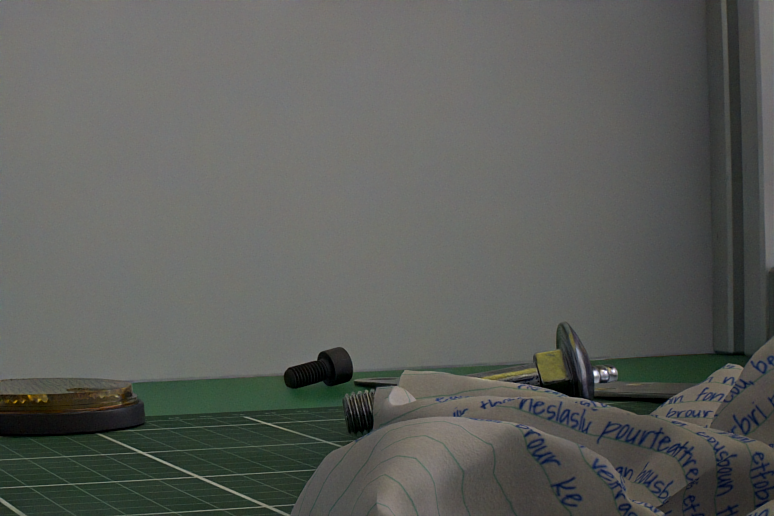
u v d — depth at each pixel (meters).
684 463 0.305
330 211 0.772
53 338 0.748
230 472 0.481
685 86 0.808
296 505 0.327
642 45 0.803
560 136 0.795
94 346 0.751
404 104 0.778
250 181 0.764
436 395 0.393
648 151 0.804
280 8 0.765
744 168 0.784
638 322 0.805
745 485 0.312
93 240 0.750
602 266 0.800
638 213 0.804
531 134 0.791
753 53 0.774
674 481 0.304
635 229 0.804
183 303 0.759
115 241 0.752
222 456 0.511
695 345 0.812
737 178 0.798
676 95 0.807
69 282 0.748
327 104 0.771
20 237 0.744
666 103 0.806
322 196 0.771
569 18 0.794
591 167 0.798
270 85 0.765
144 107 0.753
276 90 0.766
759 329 0.777
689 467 0.305
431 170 0.782
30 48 0.743
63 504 0.436
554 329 0.796
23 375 0.745
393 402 0.363
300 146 0.768
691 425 0.312
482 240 0.787
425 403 0.353
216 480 0.468
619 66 0.800
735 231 0.798
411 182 0.780
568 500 0.294
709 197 0.812
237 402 0.672
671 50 0.806
